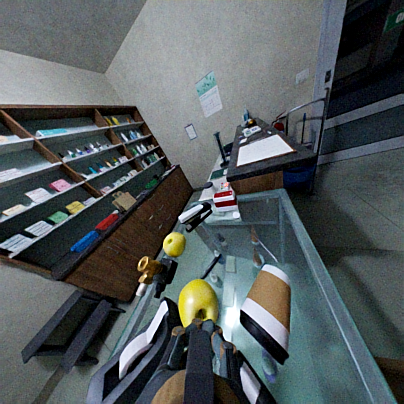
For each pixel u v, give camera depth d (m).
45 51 1.166
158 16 1.244
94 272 1.013
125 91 1.841
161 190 1.887
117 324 1.156
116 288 1.136
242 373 0.122
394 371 0.408
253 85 1.377
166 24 1.264
